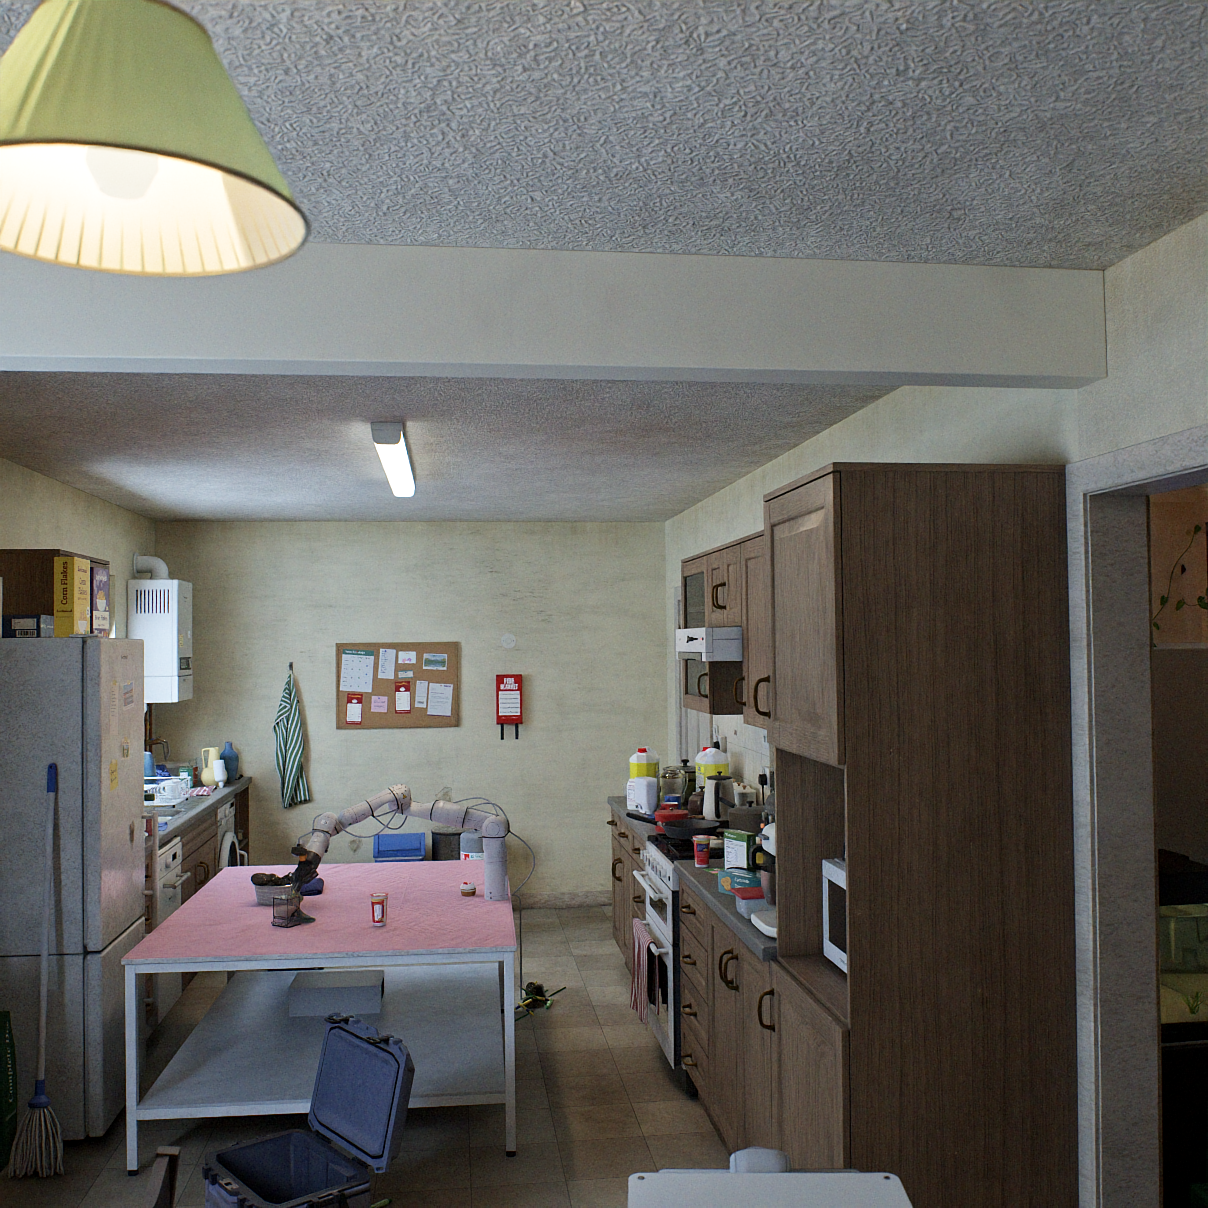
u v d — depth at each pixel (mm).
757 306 2467
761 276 2471
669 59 1626
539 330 2404
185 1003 5709
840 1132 2601
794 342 2475
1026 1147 2641
